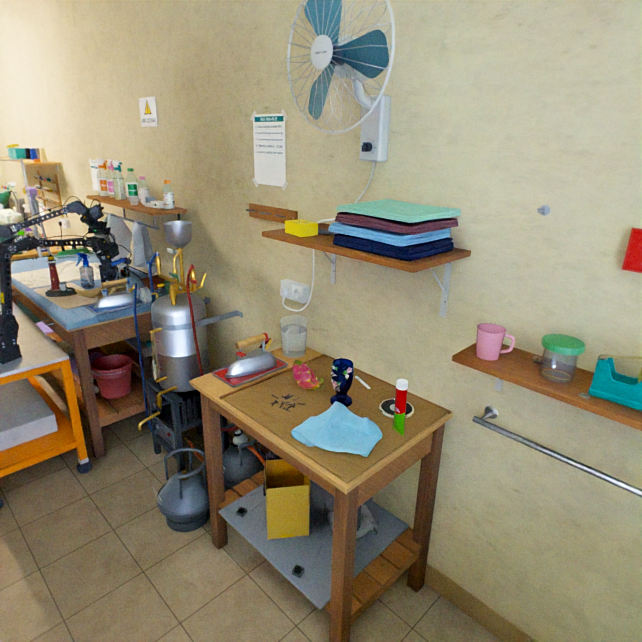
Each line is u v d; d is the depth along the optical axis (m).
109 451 2.618
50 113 3.721
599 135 1.100
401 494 1.861
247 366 1.772
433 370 1.606
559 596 1.460
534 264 1.277
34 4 3.429
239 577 1.880
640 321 1.128
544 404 1.350
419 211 1.297
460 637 1.668
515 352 1.339
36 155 3.894
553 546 1.435
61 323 2.280
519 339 1.358
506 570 1.582
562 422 1.324
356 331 1.829
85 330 2.335
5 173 5.195
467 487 1.618
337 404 1.493
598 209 1.137
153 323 2.252
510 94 1.220
